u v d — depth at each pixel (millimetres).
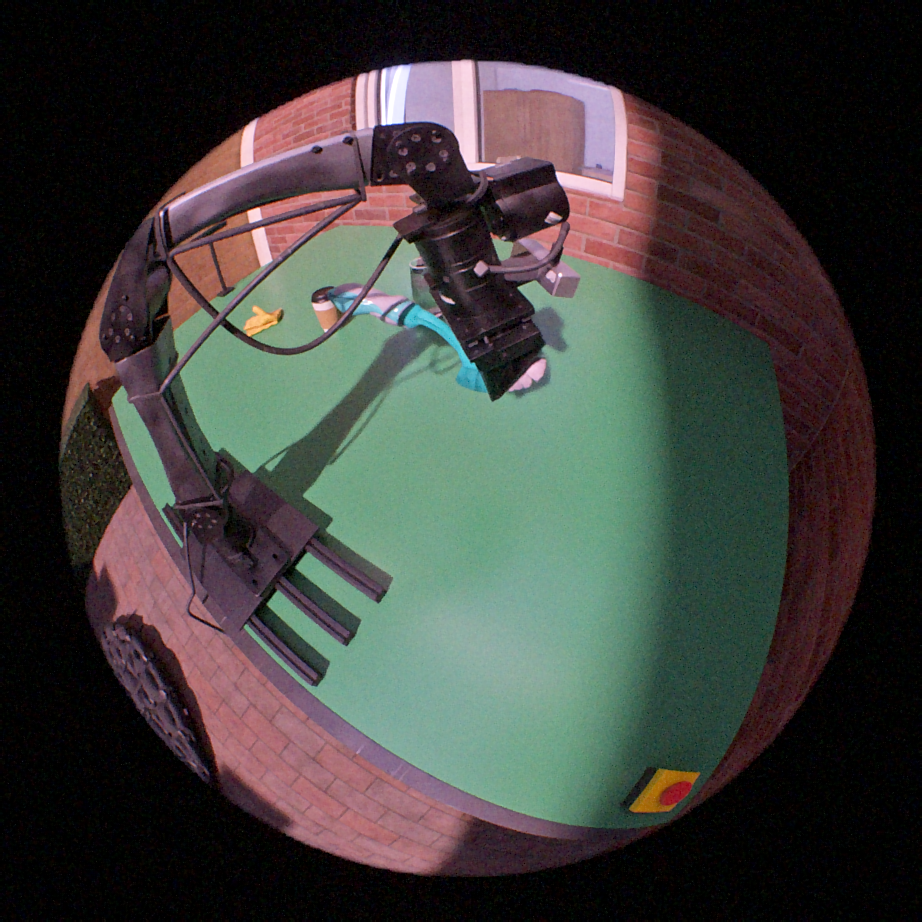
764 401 649
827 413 830
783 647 666
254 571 419
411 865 508
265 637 383
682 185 686
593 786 282
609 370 686
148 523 1333
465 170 192
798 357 821
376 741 331
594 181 887
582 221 1010
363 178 177
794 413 972
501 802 280
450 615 428
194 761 575
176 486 297
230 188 134
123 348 163
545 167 213
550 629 413
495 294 299
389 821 691
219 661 997
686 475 536
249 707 908
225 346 812
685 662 367
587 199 932
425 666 390
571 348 726
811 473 920
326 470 558
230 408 658
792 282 644
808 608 626
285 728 882
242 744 802
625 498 516
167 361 222
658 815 213
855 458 553
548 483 535
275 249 1895
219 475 356
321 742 869
